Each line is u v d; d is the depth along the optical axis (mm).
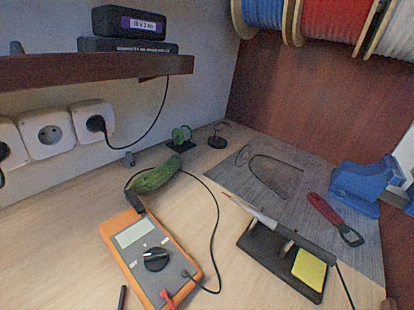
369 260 297
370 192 411
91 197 355
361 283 262
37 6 224
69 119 300
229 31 605
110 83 372
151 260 232
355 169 443
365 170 436
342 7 314
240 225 345
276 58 622
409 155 450
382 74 446
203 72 596
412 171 403
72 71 196
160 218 336
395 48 302
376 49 331
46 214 304
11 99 250
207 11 488
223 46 616
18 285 204
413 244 507
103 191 374
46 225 286
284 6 361
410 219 497
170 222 332
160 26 296
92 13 255
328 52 515
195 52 526
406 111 435
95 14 250
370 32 430
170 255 249
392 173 357
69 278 226
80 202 340
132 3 329
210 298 233
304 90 599
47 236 270
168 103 534
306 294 237
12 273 214
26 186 319
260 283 256
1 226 266
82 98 340
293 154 620
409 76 407
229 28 597
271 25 456
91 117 347
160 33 303
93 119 344
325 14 342
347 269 282
